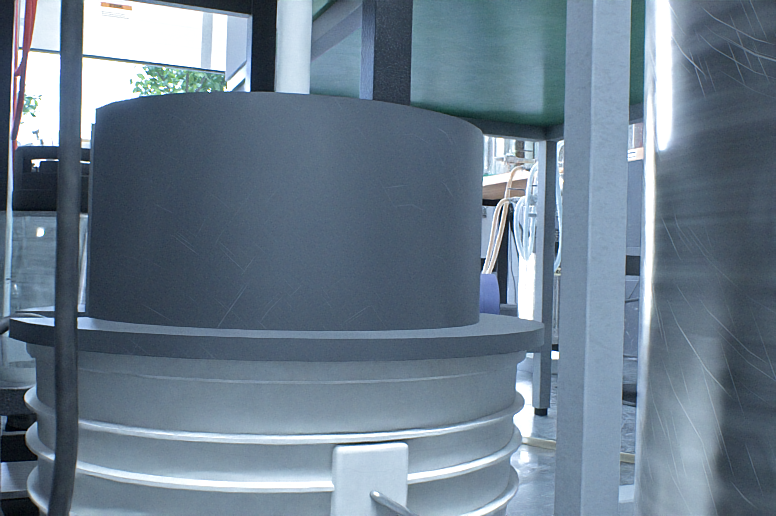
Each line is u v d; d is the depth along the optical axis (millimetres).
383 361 361
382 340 350
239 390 352
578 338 649
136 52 5279
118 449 367
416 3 1233
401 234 400
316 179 380
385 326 395
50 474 404
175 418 356
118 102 407
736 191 250
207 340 337
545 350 2248
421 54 1526
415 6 1247
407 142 401
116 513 368
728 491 249
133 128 398
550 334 2255
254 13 1229
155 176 390
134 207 396
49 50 5065
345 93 1888
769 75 240
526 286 3822
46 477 410
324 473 359
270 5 1239
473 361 393
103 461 371
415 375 369
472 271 454
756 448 240
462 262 438
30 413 668
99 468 370
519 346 408
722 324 253
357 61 1591
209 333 350
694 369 265
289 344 339
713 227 258
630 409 2383
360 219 388
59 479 277
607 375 648
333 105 383
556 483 670
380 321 393
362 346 346
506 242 4678
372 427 365
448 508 393
